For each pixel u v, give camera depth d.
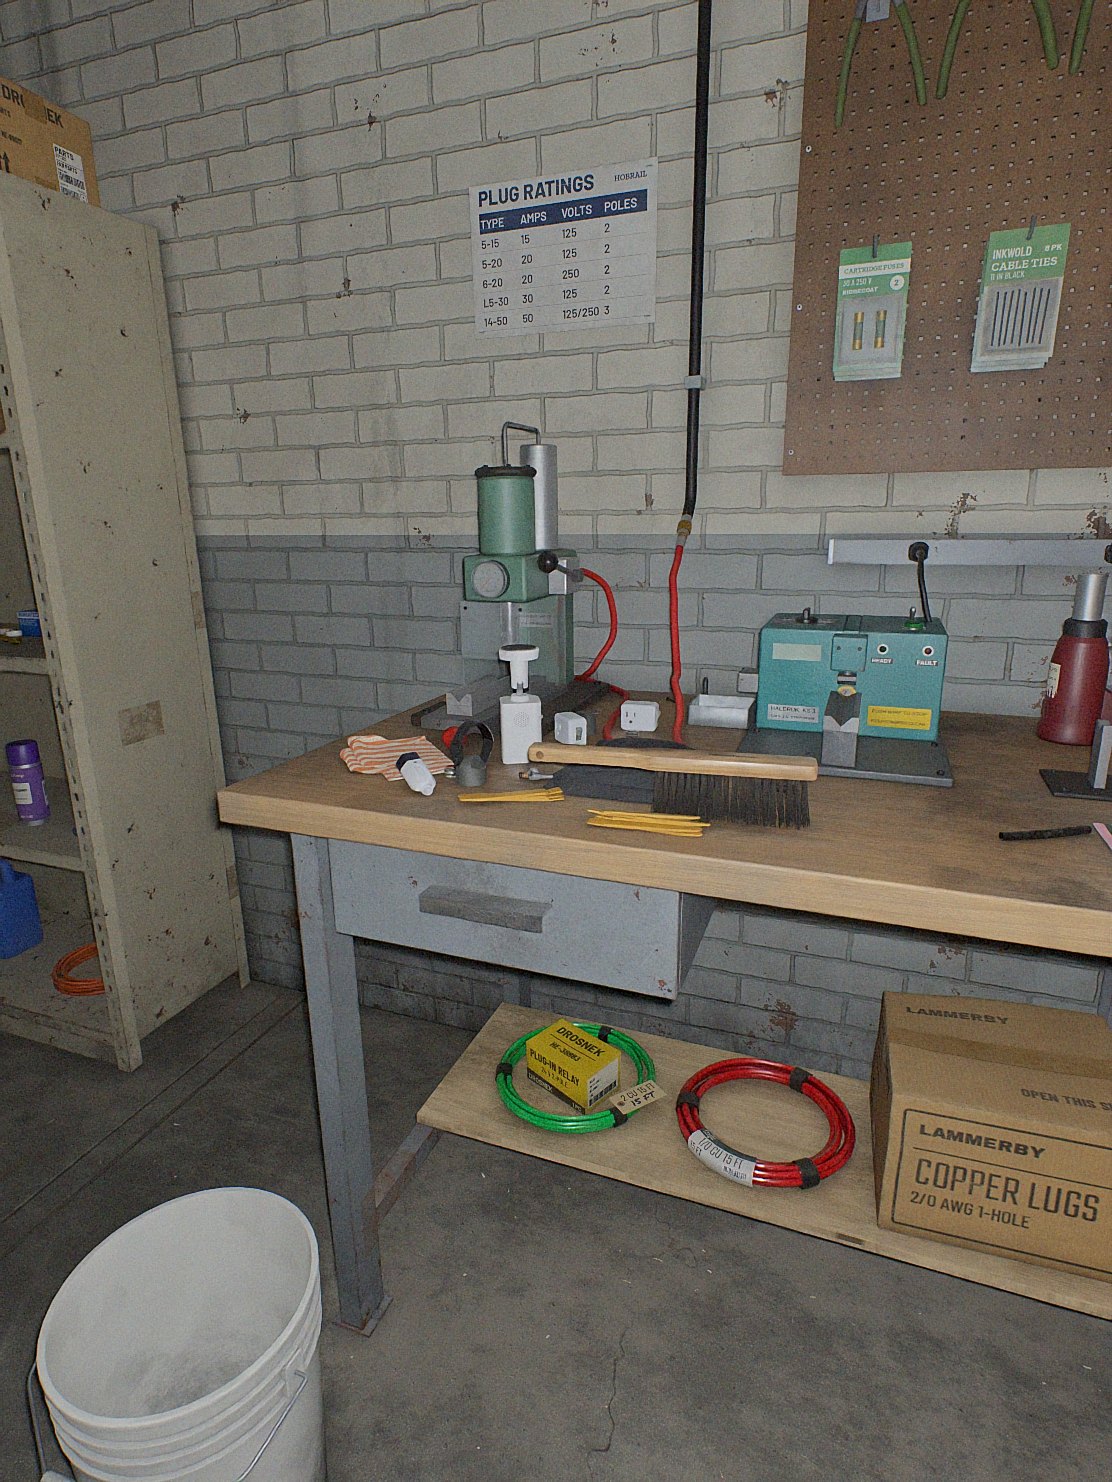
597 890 0.925
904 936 1.579
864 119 1.259
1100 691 1.189
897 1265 1.387
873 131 1.259
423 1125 1.469
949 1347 1.250
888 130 1.252
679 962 0.925
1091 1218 1.118
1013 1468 1.092
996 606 1.384
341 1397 1.191
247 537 1.903
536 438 1.468
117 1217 1.502
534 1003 1.936
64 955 2.230
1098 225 1.190
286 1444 0.936
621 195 1.436
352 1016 1.185
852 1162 1.349
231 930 2.170
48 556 1.604
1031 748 1.195
